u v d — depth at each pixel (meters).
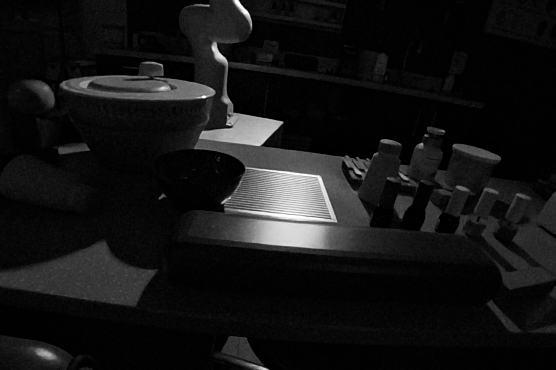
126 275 0.275
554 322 0.285
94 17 3.069
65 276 0.260
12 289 0.236
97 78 0.487
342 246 0.279
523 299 0.311
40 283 0.247
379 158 0.473
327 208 0.465
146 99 0.388
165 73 1.477
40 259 0.273
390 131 1.620
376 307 0.283
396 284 0.264
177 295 0.264
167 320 0.249
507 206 0.571
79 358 0.120
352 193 0.526
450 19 1.814
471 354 0.547
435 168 0.621
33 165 0.328
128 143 0.419
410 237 0.309
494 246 0.418
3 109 2.032
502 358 0.475
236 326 0.252
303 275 0.256
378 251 0.278
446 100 1.528
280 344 0.556
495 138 1.780
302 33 1.854
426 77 1.951
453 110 1.570
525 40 1.857
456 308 0.292
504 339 0.270
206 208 0.383
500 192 0.644
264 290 0.260
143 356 0.480
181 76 1.485
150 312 0.244
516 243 0.434
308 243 0.277
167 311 0.246
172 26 1.823
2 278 0.244
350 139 1.768
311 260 0.260
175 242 0.255
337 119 1.686
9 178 0.313
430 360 0.668
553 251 0.425
